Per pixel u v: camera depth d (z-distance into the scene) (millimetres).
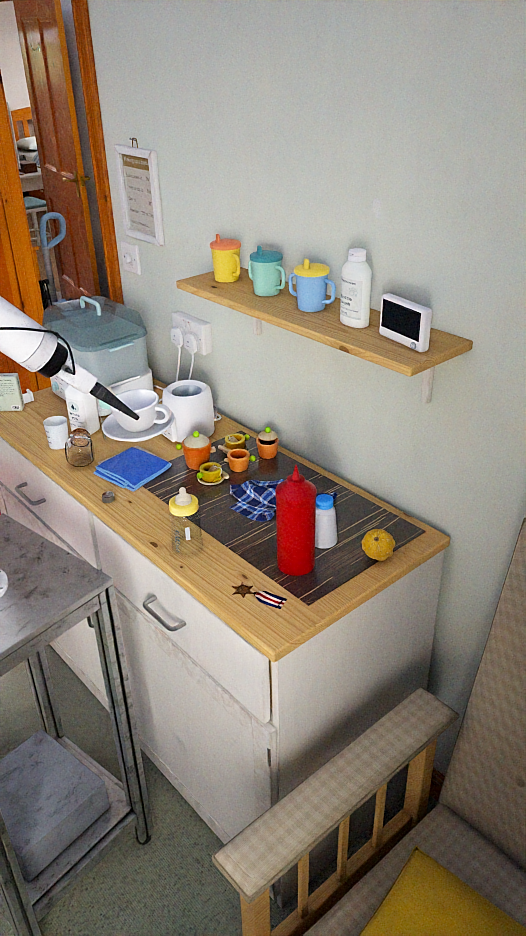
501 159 1250
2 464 2183
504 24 1167
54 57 4377
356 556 1560
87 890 1832
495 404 1434
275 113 1605
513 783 1427
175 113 1863
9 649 1346
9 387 2147
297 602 1445
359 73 1405
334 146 1513
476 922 1236
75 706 2326
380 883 1410
